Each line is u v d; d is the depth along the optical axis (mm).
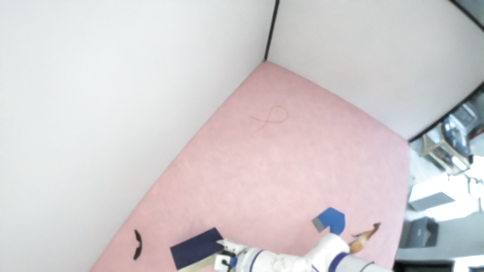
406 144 1016
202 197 764
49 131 248
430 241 1221
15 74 144
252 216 740
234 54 836
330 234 461
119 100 400
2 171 158
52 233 306
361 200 801
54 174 287
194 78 660
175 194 757
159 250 625
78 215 396
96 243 517
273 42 1131
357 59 891
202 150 878
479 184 1619
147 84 464
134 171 596
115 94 379
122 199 592
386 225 731
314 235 709
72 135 308
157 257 608
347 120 1060
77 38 224
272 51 1193
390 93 901
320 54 1012
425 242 1242
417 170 1860
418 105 817
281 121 1003
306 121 1022
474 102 2751
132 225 660
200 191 776
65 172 318
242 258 392
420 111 830
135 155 564
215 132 935
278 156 896
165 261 605
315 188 824
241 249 444
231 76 947
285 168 866
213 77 785
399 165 923
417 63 669
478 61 402
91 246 492
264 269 342
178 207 730
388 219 747
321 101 1118
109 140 426
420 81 719
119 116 425
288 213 756
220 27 613
